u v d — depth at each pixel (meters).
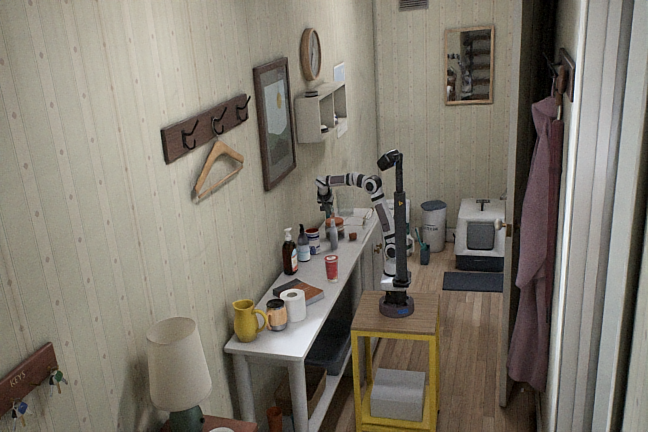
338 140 4.038
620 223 1.800
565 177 2.167
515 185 2.785
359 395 2.902
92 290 1.657
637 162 0.918
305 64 3.261
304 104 3.148
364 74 4.701
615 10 1.658
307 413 2.465
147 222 1.902
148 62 1.877
